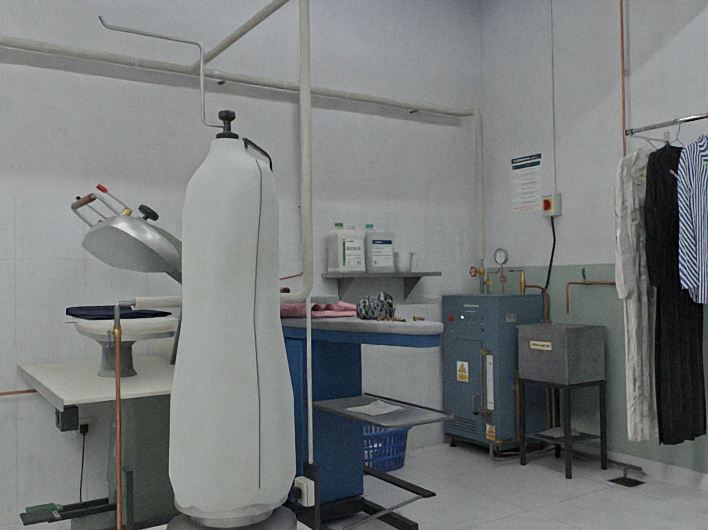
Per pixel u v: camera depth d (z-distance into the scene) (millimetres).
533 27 4330
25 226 3128
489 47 4662
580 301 4034
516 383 3960
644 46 3672
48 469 3159
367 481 3637
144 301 2144
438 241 4468
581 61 4019
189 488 1850
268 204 1850
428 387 4395
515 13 4459
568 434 3617
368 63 4203
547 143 4239
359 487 3080
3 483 3056
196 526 1908
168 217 3492
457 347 4263
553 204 4113
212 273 1855
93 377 2661
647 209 3061
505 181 4542
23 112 3141
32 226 3144
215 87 3655
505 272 4546
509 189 4512
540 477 3658
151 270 2758
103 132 3334
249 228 1837
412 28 4398
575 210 4062
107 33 3354
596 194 3936
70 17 3262
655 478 3606
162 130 3493
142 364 3057
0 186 3083
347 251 3878
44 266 3168
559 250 4164
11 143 3111
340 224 3902
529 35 4358
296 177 3912
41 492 3140
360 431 3090
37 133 3172
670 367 3124
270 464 1864
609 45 3857
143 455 2667
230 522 1888
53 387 2421
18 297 3106
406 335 2466
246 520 1903
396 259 4126
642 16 3681
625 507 3165
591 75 3961
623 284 3186
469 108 4653
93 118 3309
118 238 2552
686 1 3471
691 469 3461
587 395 3996
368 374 4144
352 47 4141
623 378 3792
